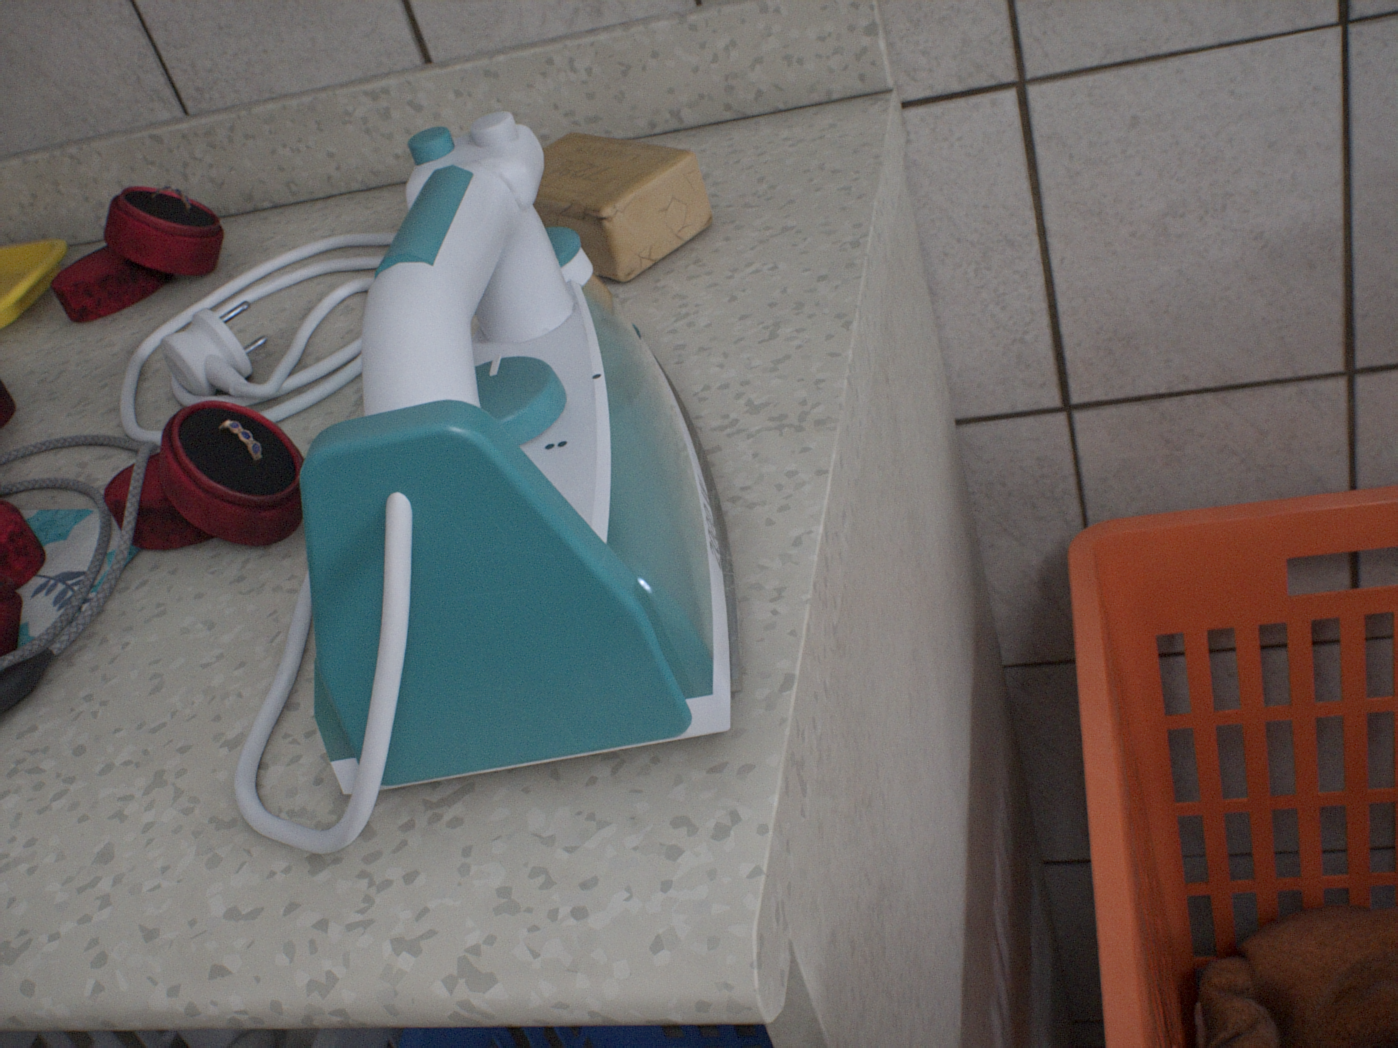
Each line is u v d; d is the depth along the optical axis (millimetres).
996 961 837
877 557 617
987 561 988
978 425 924
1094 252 841
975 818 817
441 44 829
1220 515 883
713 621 436
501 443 368
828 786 489
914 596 698
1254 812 1006
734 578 485
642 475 539
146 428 699
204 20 844
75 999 433
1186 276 841
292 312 762
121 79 875
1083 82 783
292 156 866
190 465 560
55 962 437
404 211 832
